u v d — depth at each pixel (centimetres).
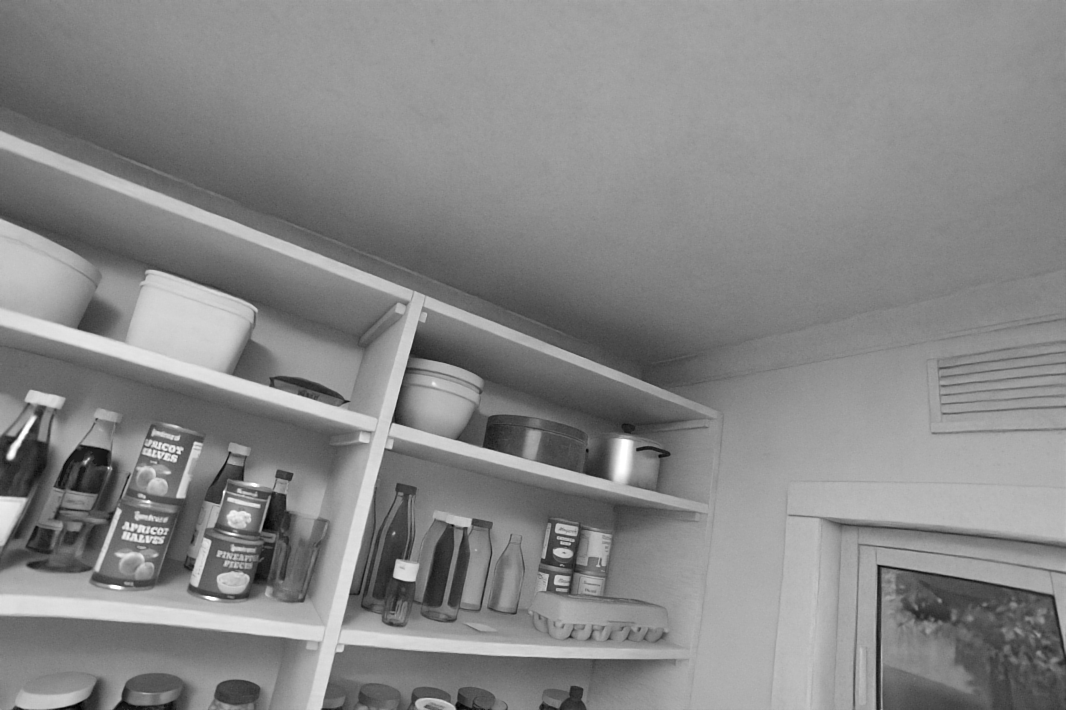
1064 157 47.5
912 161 51.8
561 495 122.8
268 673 85.1
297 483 93.8
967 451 69.3
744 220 69.0
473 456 80.9
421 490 105.8
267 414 85.6
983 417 68.3
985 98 43.3
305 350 98.8
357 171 76.0
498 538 112.7
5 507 54.9
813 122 50.3
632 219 74.8
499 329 87.3
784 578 86.3
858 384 87.4
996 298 69.7
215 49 56.1
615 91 52.7
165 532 63.3
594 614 90.8
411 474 105.4
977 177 51.8
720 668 92.3
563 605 88.2
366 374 94.0
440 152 68.4
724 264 80.9
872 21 39.2
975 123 45.8
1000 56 39.8
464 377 90.8
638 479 106.7
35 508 73.1
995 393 68.2
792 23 40.9
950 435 71.9
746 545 97.1
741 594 94.2
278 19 50.8
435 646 72.3
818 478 88.7
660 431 126.0
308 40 52.9
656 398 105.0
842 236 66.9
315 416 71.5
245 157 77.0
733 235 72.9
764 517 95.8
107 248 82.6
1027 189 51.9
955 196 55.0
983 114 44.8
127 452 80.5
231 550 66.1
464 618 90.5
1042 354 65.3
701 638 98.3
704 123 54.2
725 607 96.2
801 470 92.2
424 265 103.7
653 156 61.1
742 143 55.6
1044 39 38.2
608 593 122.9
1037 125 44.9
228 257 76.4
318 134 68.8
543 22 46.3
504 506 114.8
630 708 104.4
